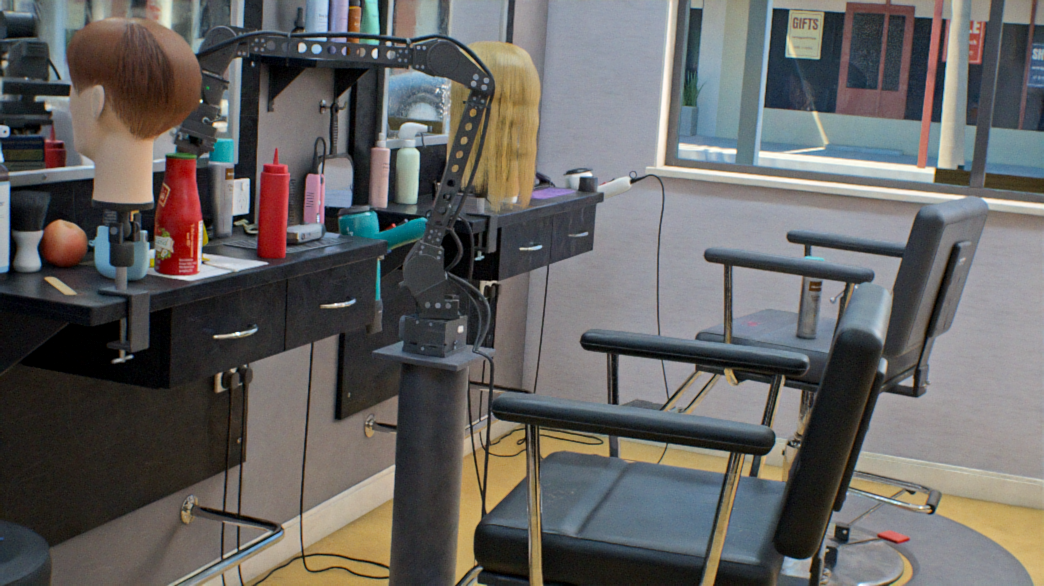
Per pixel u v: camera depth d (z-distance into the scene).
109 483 2.888
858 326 2.120
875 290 2.464
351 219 3.208
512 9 4.493
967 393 4.487
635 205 4.801
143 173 2.295
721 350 2.665
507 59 3.534
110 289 2.343
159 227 2.532
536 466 2.210
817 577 2.375
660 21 4.688
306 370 3.613
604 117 4.800
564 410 2.164
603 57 4.774
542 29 4.796
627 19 4.727
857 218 4.540
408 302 4.067
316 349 3.647
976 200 3.698
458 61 2.657
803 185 4.564
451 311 2.745
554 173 4.890
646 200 4.785
